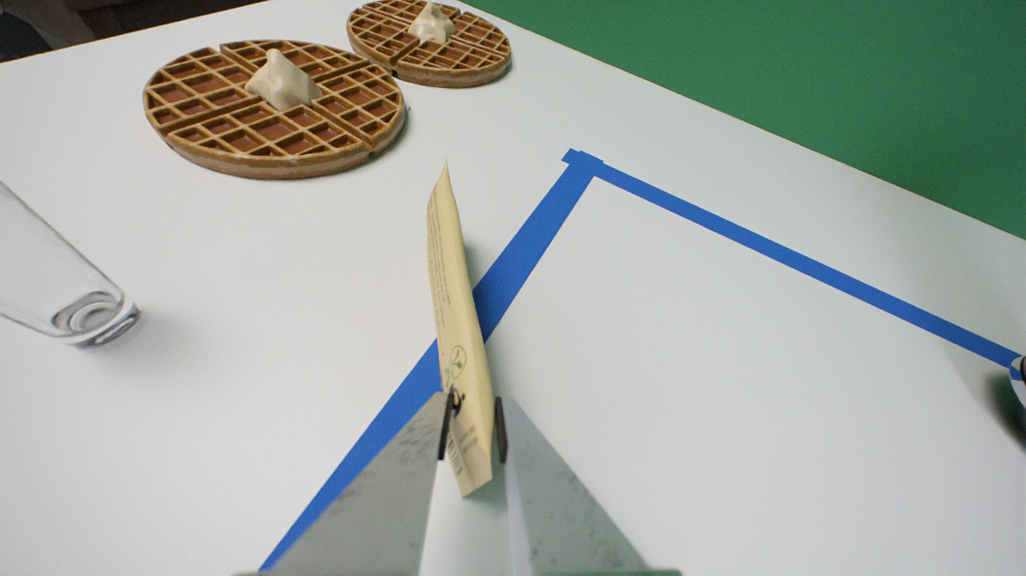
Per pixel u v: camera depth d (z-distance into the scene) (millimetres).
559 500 82
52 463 137
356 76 312
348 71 315
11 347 157
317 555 61
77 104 248
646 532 163
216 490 142
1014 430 239
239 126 242
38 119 234
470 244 243
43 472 135
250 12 368
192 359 168
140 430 149
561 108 377
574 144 341
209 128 241
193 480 143
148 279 186
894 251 339
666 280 259
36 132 227
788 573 164
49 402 148
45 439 141
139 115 253
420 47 363
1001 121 351
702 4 389
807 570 166
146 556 128
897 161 408
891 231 360
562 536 72
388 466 87
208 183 230
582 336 217
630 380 206
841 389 232
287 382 170
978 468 217
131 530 131
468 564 144
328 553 62
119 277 184
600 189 307
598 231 275
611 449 181
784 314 262
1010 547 192
